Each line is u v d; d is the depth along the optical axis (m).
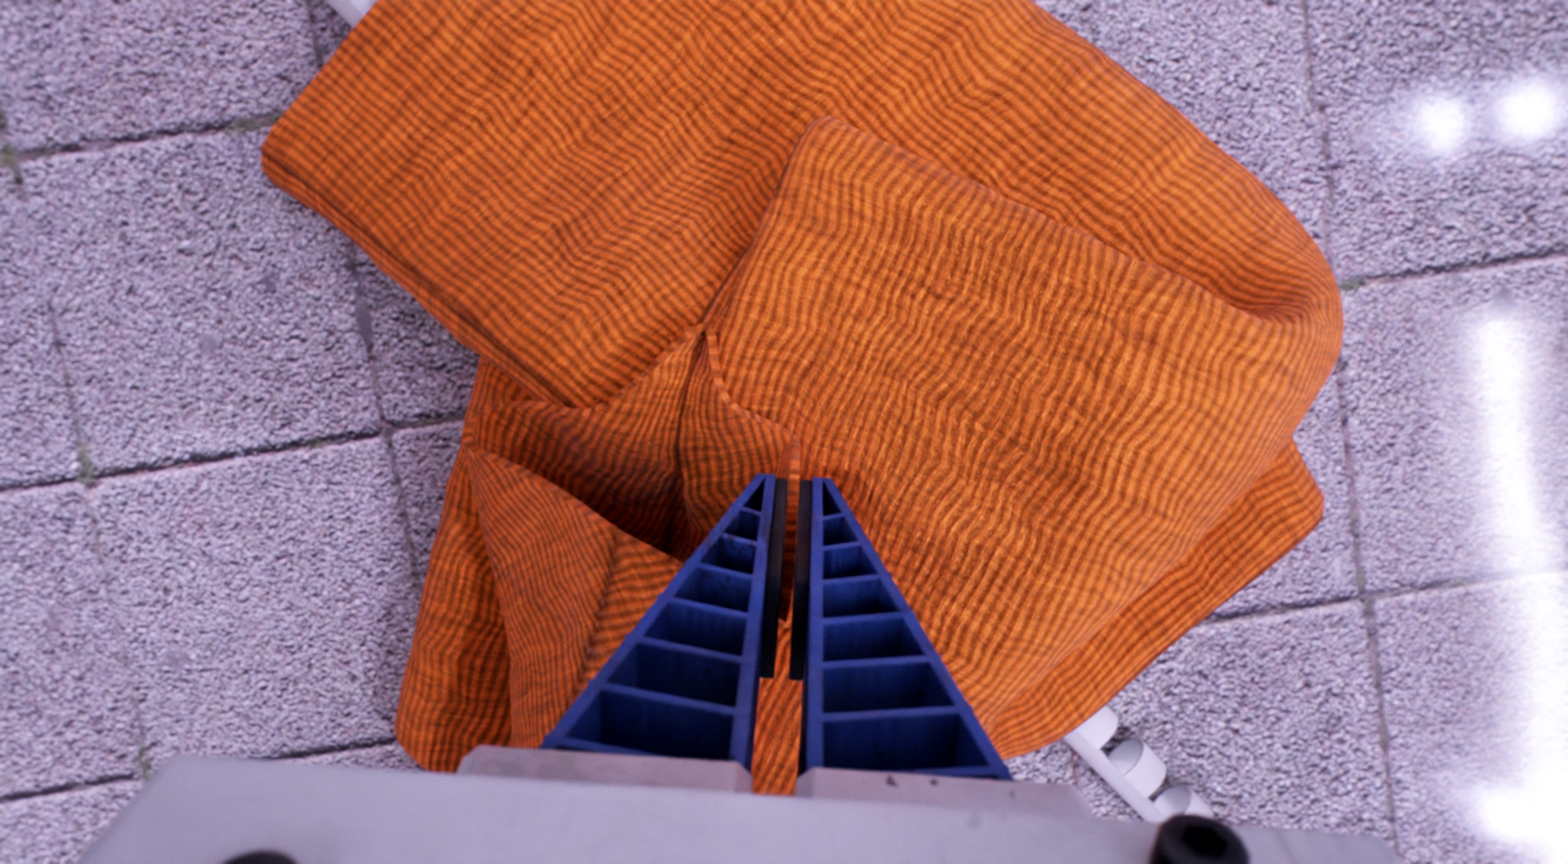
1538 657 0.218
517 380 0.183
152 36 0.209
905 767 0.111
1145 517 0.170
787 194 0.177
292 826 0.070
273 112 0.210
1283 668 0.219
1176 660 0.219
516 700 0.191
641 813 0.072
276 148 0.198
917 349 0.175
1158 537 0.172
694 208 0.190
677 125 0.195
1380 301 0.212
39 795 0.224
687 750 0.110
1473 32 0.207
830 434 0.182
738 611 0.126
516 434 0.189
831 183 0.176
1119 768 0.221
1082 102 0.185
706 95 0.194
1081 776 0.222
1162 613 0.207
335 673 0.221
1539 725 0.220
